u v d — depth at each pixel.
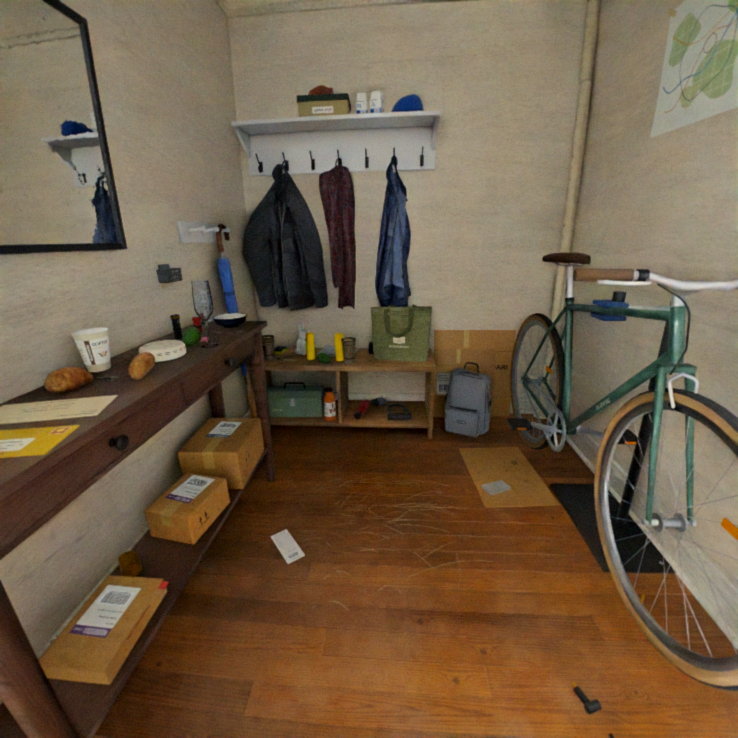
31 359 0.914
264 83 2.018
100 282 1.139
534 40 1.855
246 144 2.068
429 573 1.301
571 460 1.954
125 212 1.239
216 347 1.216
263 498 1.710
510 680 0.961
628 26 1.562
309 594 1.229
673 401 0.879
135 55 1.250
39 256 0.930
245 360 1.493
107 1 1.107
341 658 1.028
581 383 2.050
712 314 1.168
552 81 1.908
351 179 2.054
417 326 2.062
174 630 1.107
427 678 0.973
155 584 0.980
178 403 1.026
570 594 1.200
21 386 0.888
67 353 1.022
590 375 1.953
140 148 1.301
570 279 1.478
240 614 1.160
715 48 1.111
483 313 2.342
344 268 2.308
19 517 0.573
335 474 1.884
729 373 1.103
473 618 1.135
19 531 0.572
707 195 1.179
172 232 1.512
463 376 2.158
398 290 2.226
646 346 1.501
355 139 2.062
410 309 2.023
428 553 1.387
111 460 0.776
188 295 1.642
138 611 0.903
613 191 1.729
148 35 1.311
